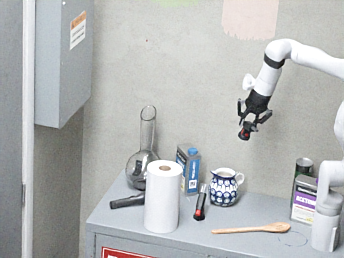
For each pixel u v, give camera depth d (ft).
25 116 9.926
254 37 11.004
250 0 10.839
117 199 11.370
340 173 10.200
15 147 9.851
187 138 11.759
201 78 11.387
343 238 10.897
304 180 10.966
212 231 10.768
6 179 9.755
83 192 12.482
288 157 11.500
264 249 10.540
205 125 11.623
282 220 11.187
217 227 10.920
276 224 11.001
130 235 10.737
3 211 9.828
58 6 9.611
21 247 10.570
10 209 10.021
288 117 11.292
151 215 10.642
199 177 11.934
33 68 9.826
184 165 11.448
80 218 12.659
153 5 11.177
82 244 12.820
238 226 10.977
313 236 10.607
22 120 9.932
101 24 11.451
